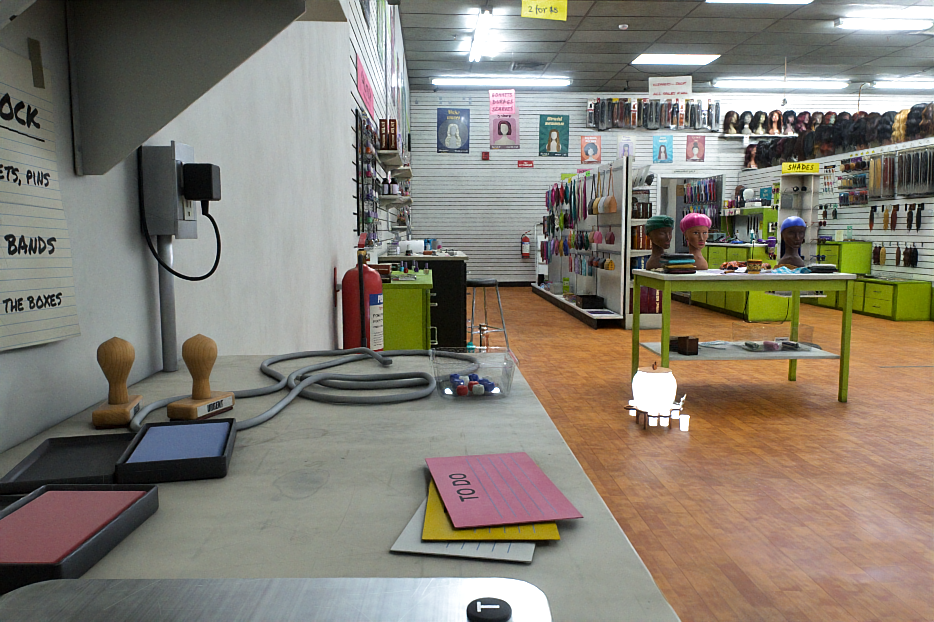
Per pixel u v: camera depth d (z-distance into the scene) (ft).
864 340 23.228
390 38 21.724
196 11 2.291
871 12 28.301
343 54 9.637
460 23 29.724
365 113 12.944
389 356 3.296
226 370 2.973
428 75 39.800
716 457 11.319
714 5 27.506
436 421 2.176
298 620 0.932
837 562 7.744
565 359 19.900
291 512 1.476
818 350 15.560
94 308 2.426
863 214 32.437
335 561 1.257
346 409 2.323
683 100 44.212
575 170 44.899
